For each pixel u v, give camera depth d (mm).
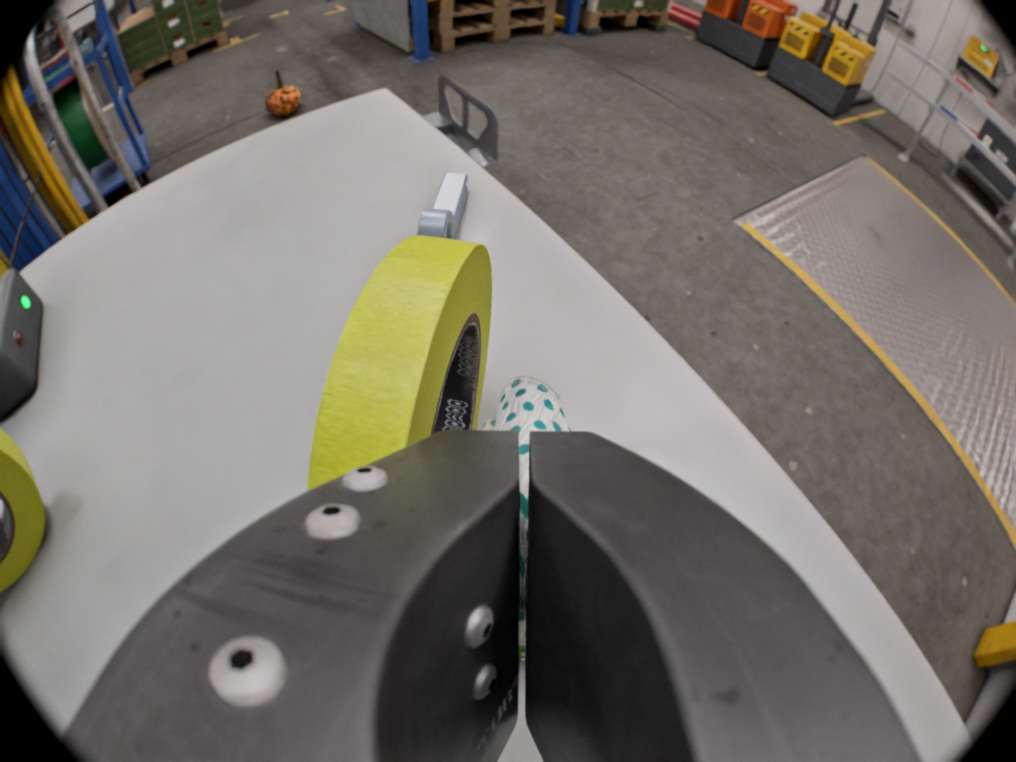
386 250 271
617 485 57
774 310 1557
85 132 1337
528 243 281
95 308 235
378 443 81
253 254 265
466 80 2396
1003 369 1537
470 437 77
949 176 2764
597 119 2209
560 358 236
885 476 1212
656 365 238
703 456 212
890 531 1109
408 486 56
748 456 213
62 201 780
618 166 1964
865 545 1087
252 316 239
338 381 84
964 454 1262
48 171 704
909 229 2049
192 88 2475
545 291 260
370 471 56
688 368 239
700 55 3109
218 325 234
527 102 2263
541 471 62
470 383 176
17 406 189
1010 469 1226
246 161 324
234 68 2628
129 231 277
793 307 1576
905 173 2511
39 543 147
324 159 324
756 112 2559
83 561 152
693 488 55
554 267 271
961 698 755
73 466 177
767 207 1923
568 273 269
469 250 112
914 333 1578
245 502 183
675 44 3196
